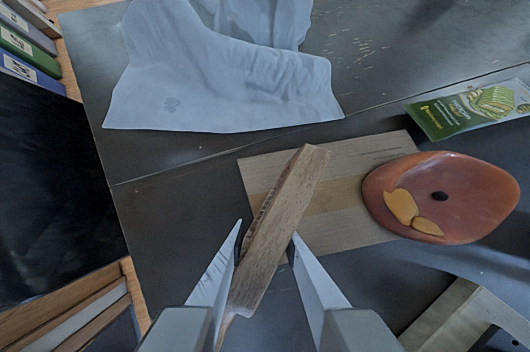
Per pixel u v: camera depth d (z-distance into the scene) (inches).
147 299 5.27
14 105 6.62
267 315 5.15
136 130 7.02
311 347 4.93
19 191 5.35
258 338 4.99
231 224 5.94
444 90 7.68
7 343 19.60
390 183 4.93
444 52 8.36
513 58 8.26
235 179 6.42
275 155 6.55
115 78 7.83
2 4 44.03
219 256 2.41
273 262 2.89
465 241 4.46
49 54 52.95
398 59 8.22
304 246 2.77
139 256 5.63
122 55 8.25
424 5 9.41
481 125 6.17
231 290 2.76
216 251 5.68
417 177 5.25
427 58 8.24
